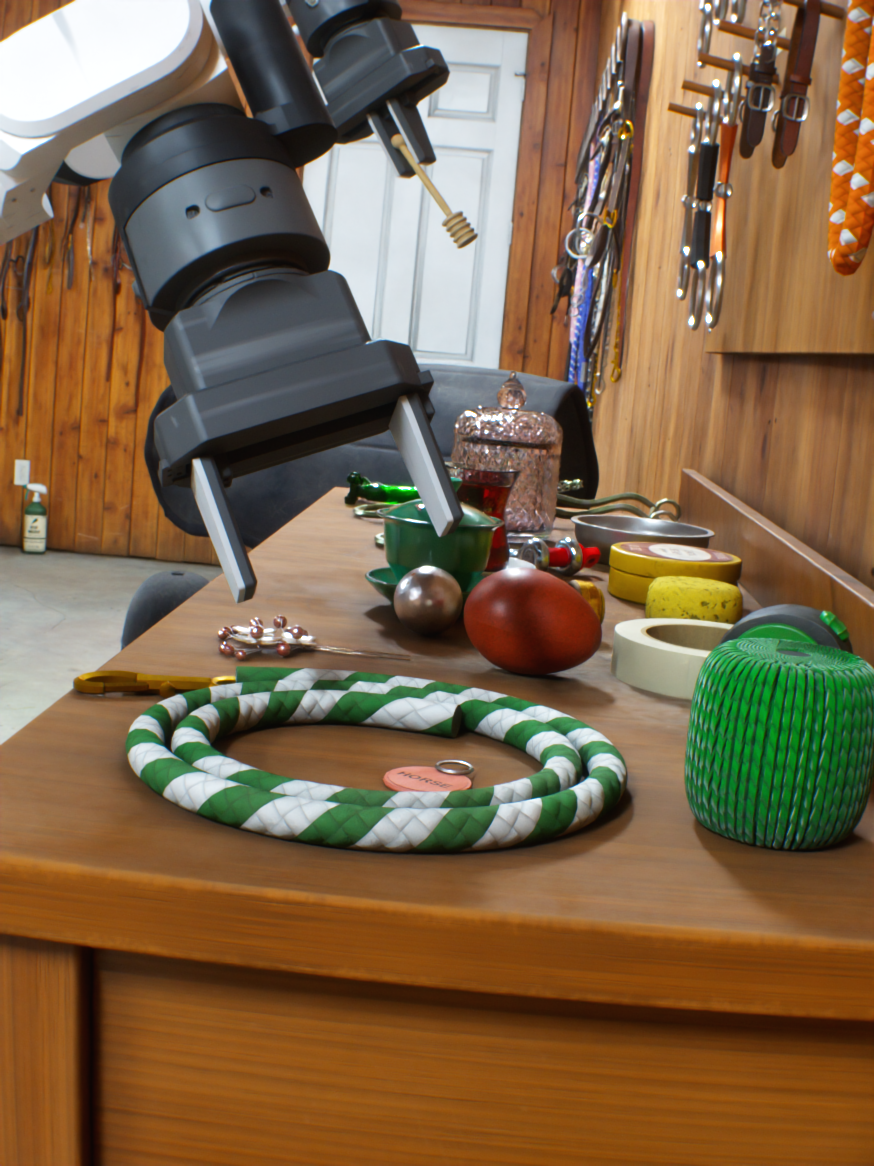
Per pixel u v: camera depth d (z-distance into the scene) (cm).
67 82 60.4
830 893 49.1
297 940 45.7
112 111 61.0
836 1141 49.0
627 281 298.1
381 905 45.4
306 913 45.5
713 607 93.3
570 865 50.1
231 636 81.5
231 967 49.0
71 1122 49.1
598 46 580.6
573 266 472.4
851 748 52.1
